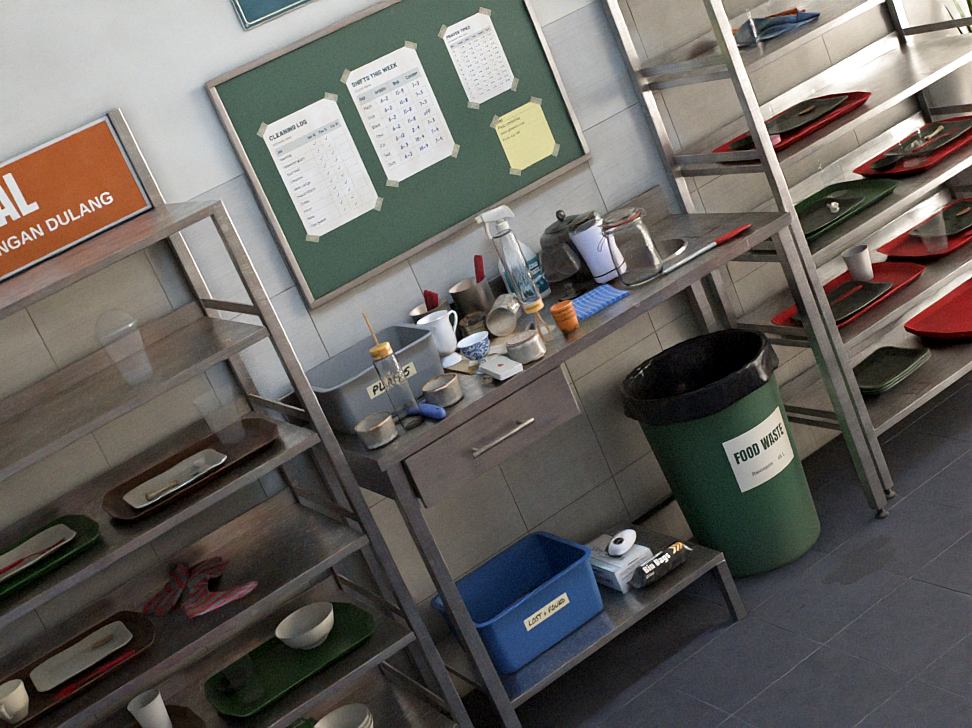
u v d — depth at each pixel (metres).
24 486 3.321
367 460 3.203
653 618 3.880
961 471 3.939
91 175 3.315
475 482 3.872
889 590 3.542
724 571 3.655
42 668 3.222
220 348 3.062
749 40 3.871
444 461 3.230
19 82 3.250
